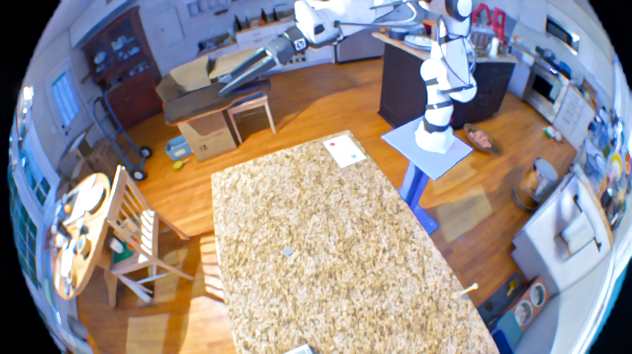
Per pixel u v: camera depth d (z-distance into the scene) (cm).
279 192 69.2
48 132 101.5
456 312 40.9
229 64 170.5
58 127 126.5
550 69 188.0
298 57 340.0
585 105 140.7
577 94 151.6
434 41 165.8
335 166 74.9
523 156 190.7
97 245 71.7
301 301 47.1
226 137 211.2
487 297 109.7
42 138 86.3
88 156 156.5
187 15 256.0
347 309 45.2
